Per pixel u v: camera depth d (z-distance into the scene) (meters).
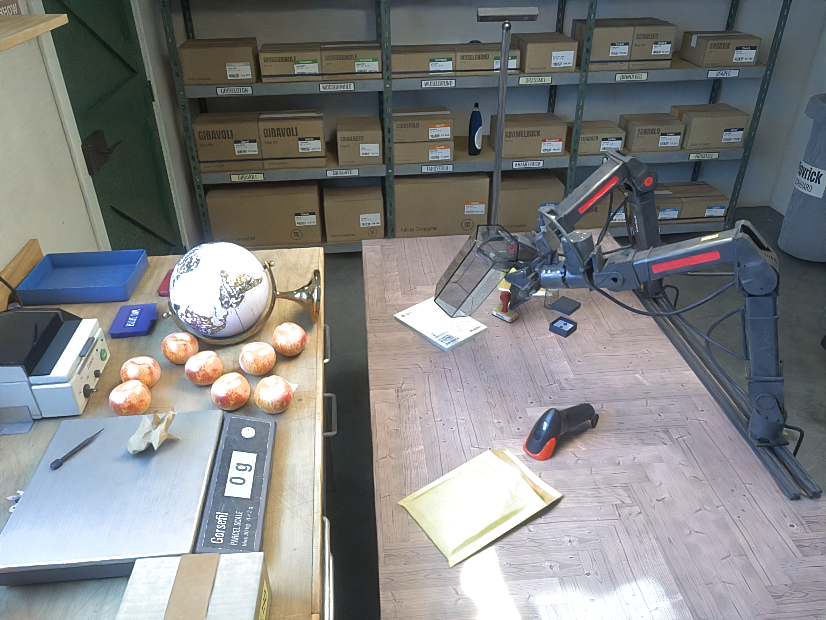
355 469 2.301
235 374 1.201
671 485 1.253
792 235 3.488
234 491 0.988
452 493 1.213
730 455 1.321
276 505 1.011
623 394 1.489
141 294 1.572
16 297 1.462
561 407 1.452
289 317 1.477
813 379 2.715
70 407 1.173
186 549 0.880
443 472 1.288
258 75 3.194
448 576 1.087
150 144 2.856
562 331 1.684
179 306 1.312
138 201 2.591
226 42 3.086
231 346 1.381
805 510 1.199
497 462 1.276
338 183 3.882
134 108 2.613
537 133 3.385
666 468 1.292
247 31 3.394
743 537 1.149
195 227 3.524
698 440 1.358
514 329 1.722
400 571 1.096
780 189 4.166
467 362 1.599
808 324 3.071
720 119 3.460
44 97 1.818
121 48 2.509
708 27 3.645
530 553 1.124
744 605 1.037
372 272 2.000
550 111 3.774
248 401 1.225
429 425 1.405
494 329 1.723
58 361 1.170
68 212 1.926
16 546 0.887
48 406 1.167
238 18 3.357
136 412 1.165
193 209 3.505
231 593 0.781
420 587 1.070
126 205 2.446
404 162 3.377
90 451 1.042
